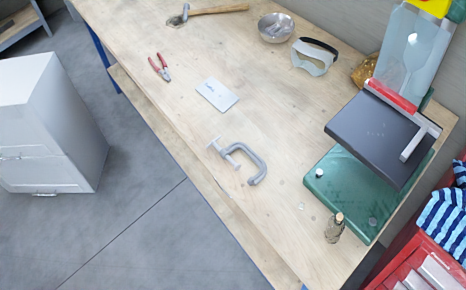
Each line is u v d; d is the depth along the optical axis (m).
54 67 1.512
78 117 1.737
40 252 1.707
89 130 1.856
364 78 0.906
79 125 1.746
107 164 2.028
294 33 1.147
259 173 0.794
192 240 1.675
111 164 2.025
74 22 3.169
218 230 1.693
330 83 0.979
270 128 0.898
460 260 0.568
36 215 1.853
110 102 2.371
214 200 1.522
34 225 1.813
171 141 1.764
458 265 0.563
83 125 1.790
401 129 0.617
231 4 1.257
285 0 1.232
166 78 1.049
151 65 1.113
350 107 0.663
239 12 1.264
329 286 0.640
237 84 1.018
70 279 1.604
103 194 1.897
